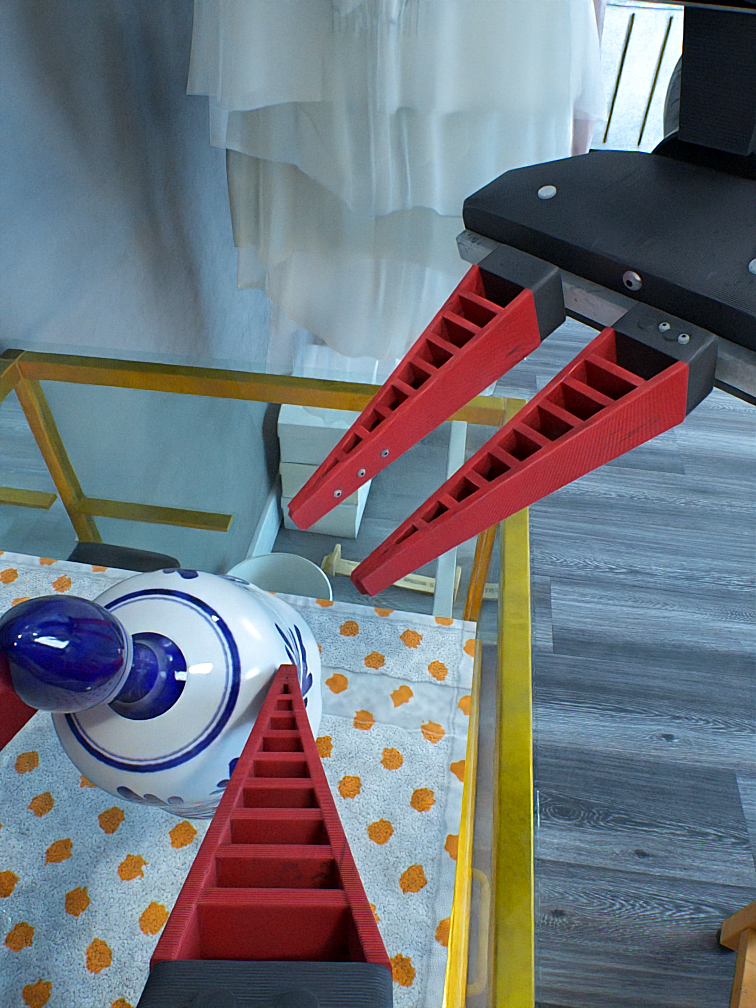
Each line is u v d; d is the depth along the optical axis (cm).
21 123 60.1
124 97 77.2
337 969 6.8
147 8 79.5
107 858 30.5
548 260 21.2
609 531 179.2
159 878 29.9
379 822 31.9
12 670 9.2
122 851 30.7
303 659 19.7
